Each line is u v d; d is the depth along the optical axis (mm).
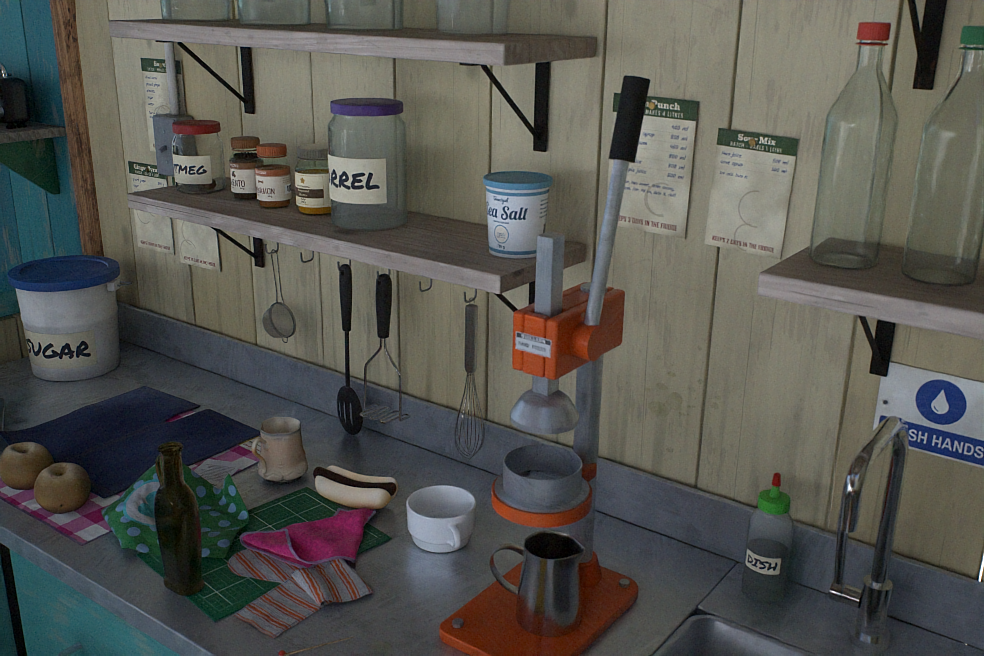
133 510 1505
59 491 1532
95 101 2175
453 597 1369
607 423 1571
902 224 1221
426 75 1607
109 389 2039
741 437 1432
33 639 1614
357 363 1884
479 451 1720
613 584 1377
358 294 1833
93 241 2300
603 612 1315
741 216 1340
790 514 1417
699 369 1446
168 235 2132
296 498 1617
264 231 1598
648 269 1454
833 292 1064
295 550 1457
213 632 1289
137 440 1809
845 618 1337
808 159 1270
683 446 1497
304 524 1508
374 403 1813
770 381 1382
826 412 1344
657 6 1341
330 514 1570
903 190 1210
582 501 1225
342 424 1849
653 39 1356
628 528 1549
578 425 1310
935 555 1304
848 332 1298
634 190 1427
